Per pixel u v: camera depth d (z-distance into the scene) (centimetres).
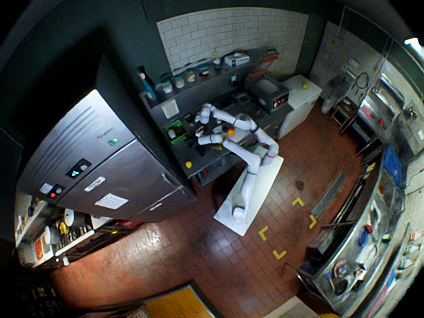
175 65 107.9
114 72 76.1
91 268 155.3
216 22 89.5
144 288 145.7
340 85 186.7
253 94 163.7
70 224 104.4
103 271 155.3
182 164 139.4
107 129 44.8
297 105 164.1
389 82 78.6
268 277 143.0
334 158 208.9
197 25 85.5
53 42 29.9
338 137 227.6
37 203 77.6
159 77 108.8
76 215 113.7
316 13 105.5
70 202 53.8
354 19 72.1
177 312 110.0
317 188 191.0
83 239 114.7
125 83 94.0
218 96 168.4
